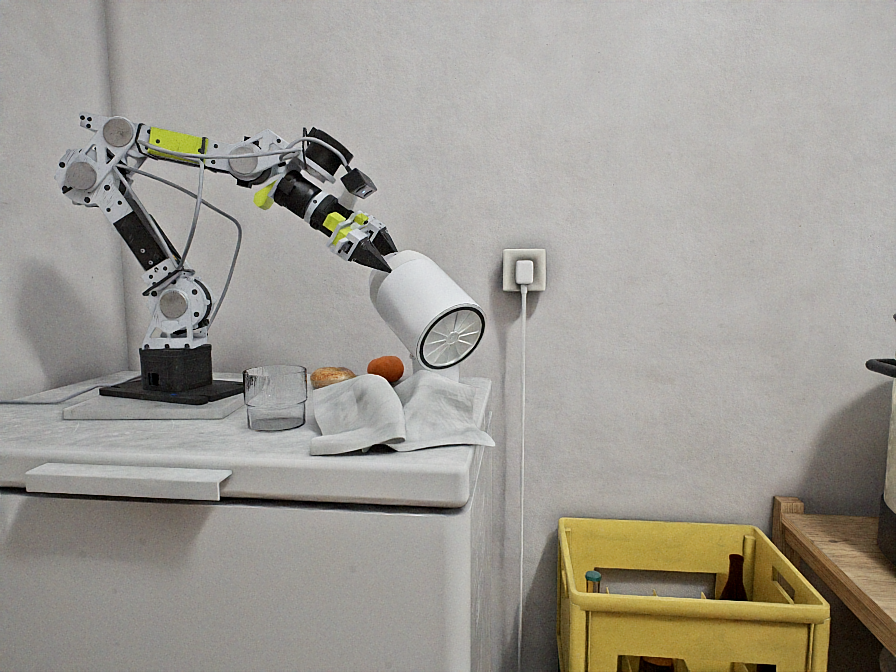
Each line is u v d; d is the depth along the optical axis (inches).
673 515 48.85
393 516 26.91
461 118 47.37
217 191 50.61
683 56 44.80
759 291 46.03
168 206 51.31
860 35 43.15
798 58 43.83
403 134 48.09
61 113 45.49
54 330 45.02
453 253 48.68
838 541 41.35
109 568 29.09
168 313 35.97
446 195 48.21
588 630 37.83
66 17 45.89
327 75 48.32
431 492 26.39
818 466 46.96
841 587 38.10
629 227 46.70
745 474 47.74
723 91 44.73
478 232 48.23
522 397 46.70
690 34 44.57
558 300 48.04
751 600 47.29
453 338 35.53
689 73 44.88
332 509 27.45
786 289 45.76
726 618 36.74
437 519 26.67
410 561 27.06
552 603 51.03
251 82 49.17
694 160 45.54
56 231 45.12
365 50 47.71
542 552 50.62
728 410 47.34
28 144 42.50
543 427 49.38
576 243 47.35
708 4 44.18
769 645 36.91
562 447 49.37
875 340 45.37
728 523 48.36
